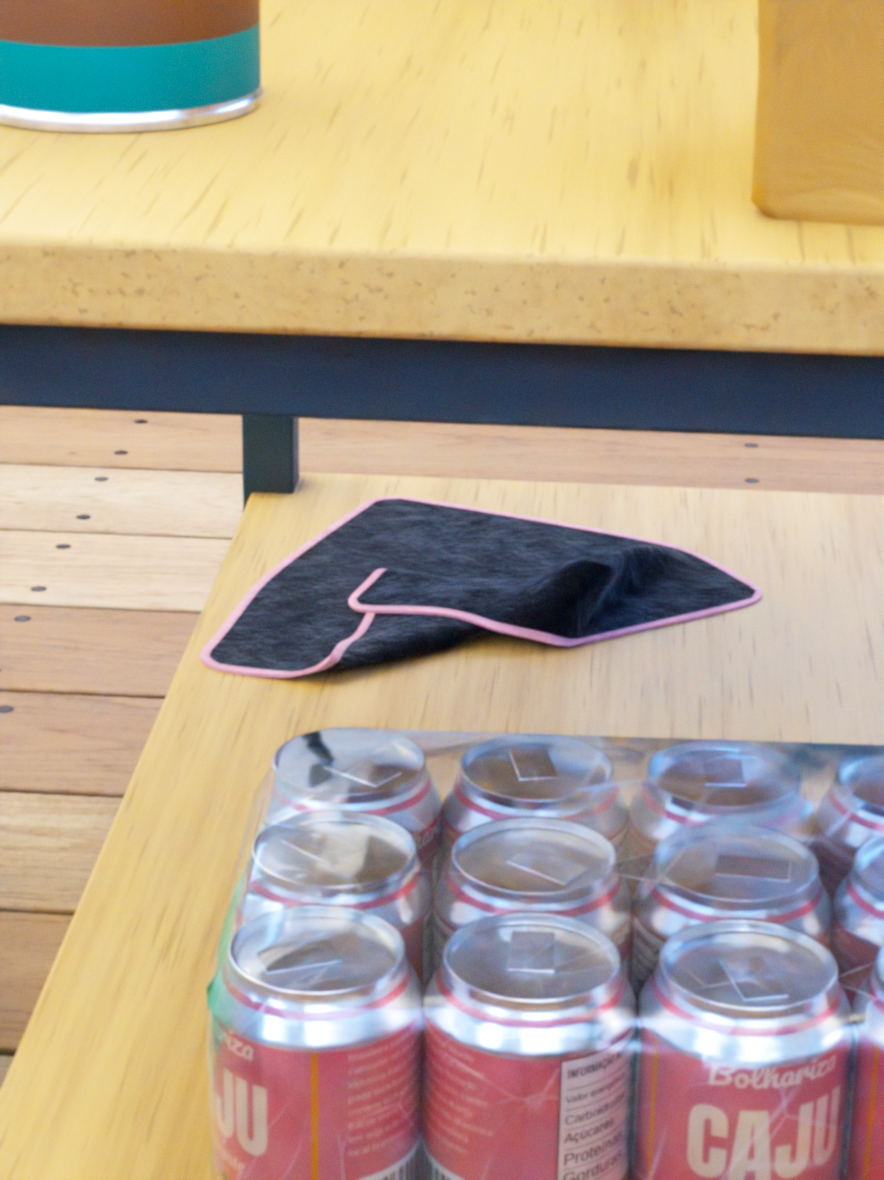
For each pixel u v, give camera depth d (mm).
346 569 1438
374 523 1503
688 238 614
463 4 891
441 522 1506
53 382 654
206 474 2079
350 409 650
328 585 1417
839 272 598
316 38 832
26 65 702
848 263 598
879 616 1393
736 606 1398
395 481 1573
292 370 648
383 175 667
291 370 648
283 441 1538
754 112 741
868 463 2126
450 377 645
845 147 624
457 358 643
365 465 2104
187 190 650
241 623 1367
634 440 2169
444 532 1491
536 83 773
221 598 1403
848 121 621
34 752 1619
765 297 601
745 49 825
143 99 704
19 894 1455
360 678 1311
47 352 651
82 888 1462
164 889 1111
